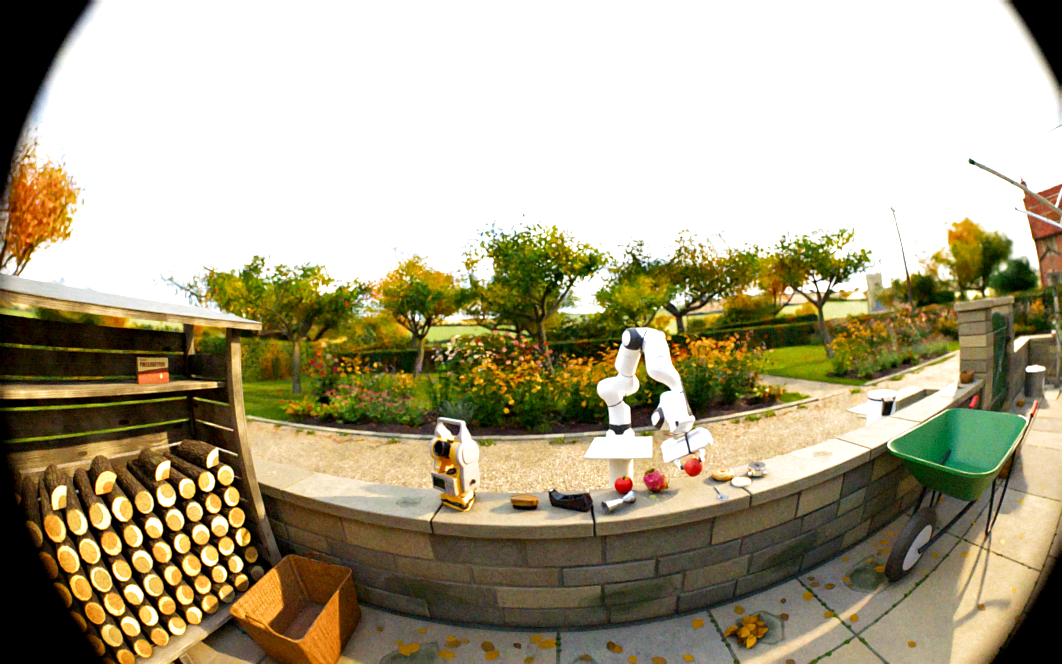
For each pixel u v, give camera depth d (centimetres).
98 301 24.1
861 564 66.4
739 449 231.1
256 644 38.8
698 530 87.3
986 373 76.7
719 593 83.9
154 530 30.0
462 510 95.8
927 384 226.4
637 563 87.0
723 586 84.2
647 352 134.1
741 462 204.0
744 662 49.2
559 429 358.4
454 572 88.8
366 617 78.6
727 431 285.8
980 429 48.2
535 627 86.3
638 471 223.7
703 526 87.3
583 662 66.3
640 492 103.8
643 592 85.8
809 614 57.1
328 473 209.7
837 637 39.2
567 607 87.0
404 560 89.6
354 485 108.1
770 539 85.4
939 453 66.6
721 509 85.1
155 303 60.5
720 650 58.7
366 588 88.0
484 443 324.9
